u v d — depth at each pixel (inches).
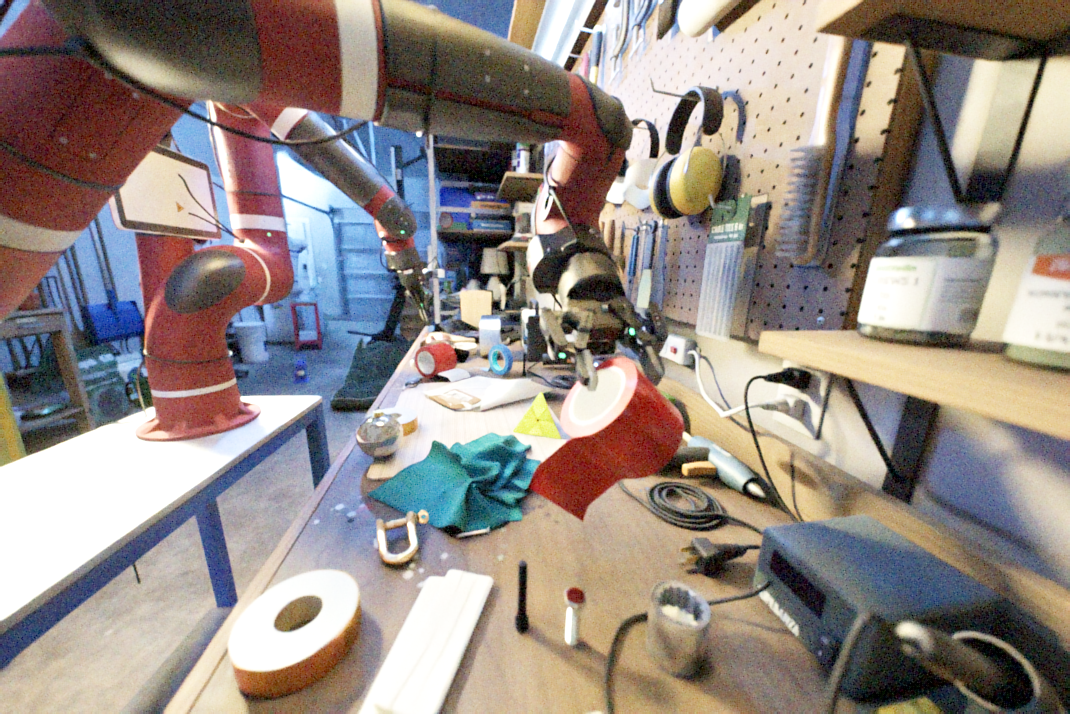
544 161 80.47
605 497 19.61
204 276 27.41
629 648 11.78
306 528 16.79
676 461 21.88
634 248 32.30
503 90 13.04
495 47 12.66
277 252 35.21
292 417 33.55
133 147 14.48
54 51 8.66
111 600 52.91
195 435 28.86
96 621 49.79
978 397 7.60
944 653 7.05
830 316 16.21
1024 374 7.97
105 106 13.20
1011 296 12.05
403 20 10.89
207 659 11.18
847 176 15.35
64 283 115.11
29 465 24.70
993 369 8.35
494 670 11.03
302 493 78.62
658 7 29.59
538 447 24.55
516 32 47.42
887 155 14.37
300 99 11.00
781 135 18.48
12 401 98.13
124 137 14.04
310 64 10.24
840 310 15.77
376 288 324.54
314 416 37.54
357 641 11.80
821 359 10.95
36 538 18.28
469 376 40.32
